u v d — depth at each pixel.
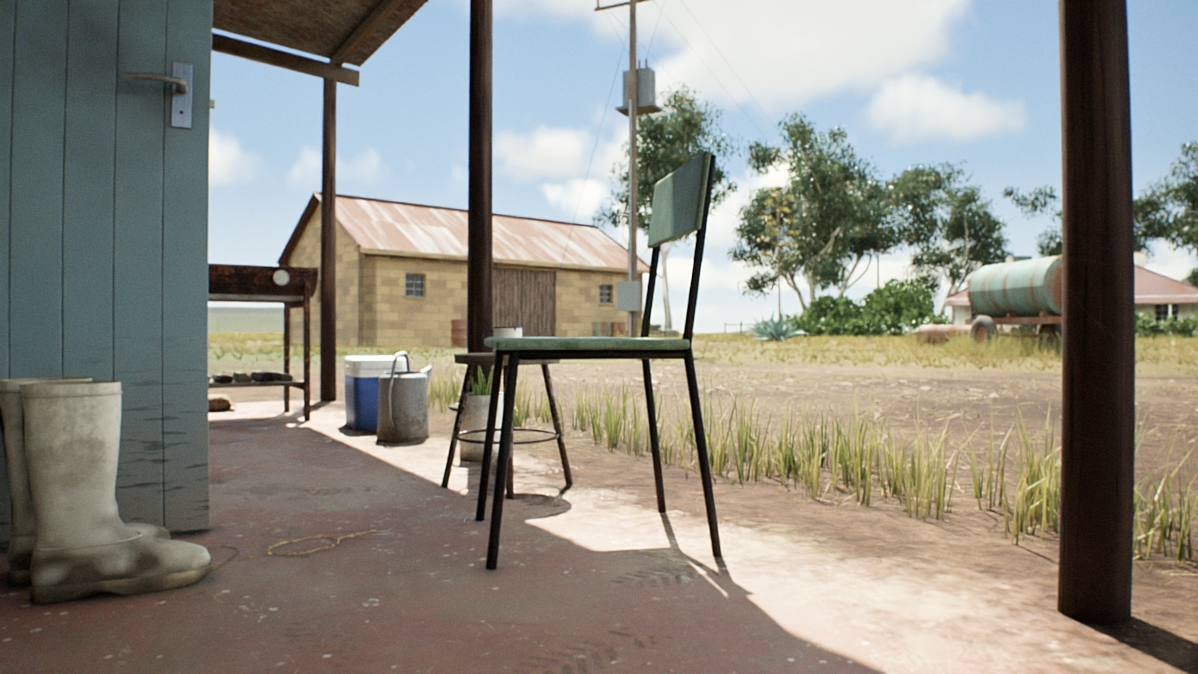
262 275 3.862
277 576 1.437
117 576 1.308
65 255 1.598
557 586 1.399
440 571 1.482
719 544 1.590
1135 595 1.310
